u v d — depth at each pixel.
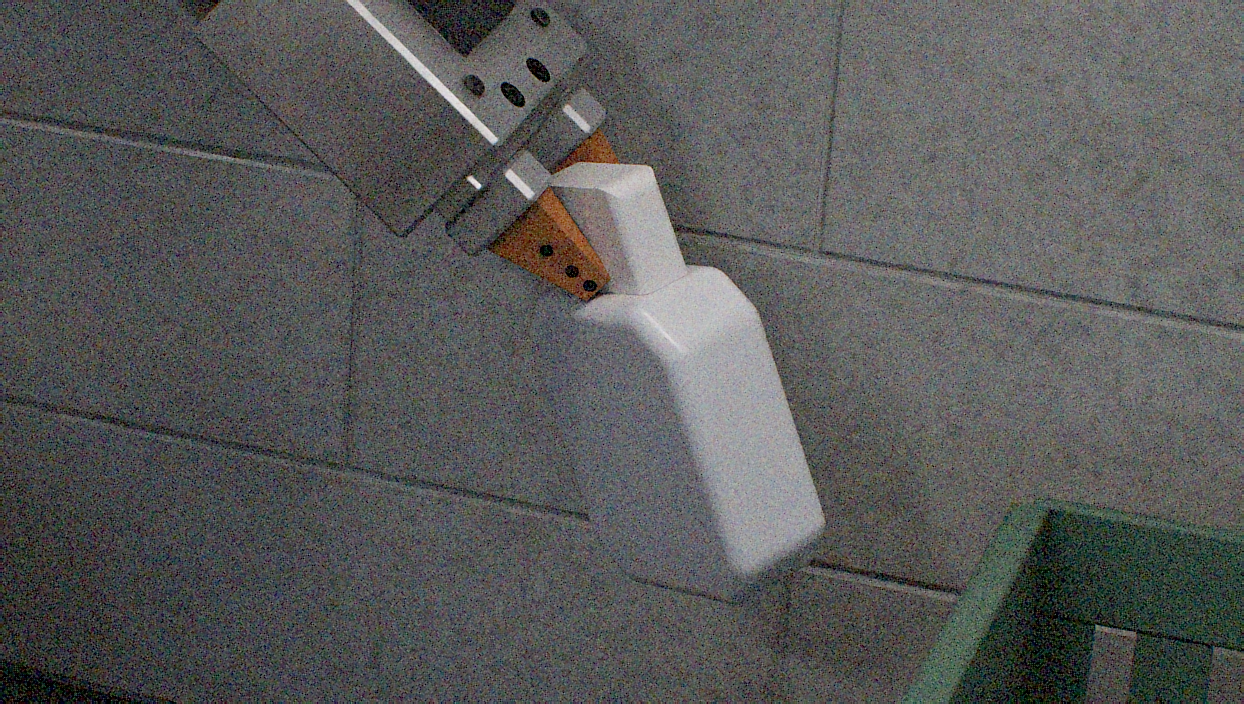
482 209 0.875
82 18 1.072
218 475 1.110
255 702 1.135
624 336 0.880
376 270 1.065
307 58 0.864
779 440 0.888
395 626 1.106
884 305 1.009
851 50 0.986
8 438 1.135
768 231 1.014
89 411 1.120
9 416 1.132
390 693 1.115
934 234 0.996
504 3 0.892
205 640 1.134
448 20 0.871
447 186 0.868
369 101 0.864
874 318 1.012
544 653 1.089
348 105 0.866
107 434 1.120
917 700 0.814
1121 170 0.970
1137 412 0.992
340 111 0.868
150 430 1.117
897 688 1.049
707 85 1.006
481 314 1.057
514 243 0.884
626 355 0.883
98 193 1.091
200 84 1.065
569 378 0.914
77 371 1.116
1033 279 0.990
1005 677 0.904
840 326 1.016
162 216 1.086
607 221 0.878
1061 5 0.960
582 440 0.923
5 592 1.156
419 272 1.060
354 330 1.077
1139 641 0.941
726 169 1.013
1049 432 1.004
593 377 0.903
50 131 1.090
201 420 1.106
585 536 1.070
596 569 1.073
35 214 1.102
